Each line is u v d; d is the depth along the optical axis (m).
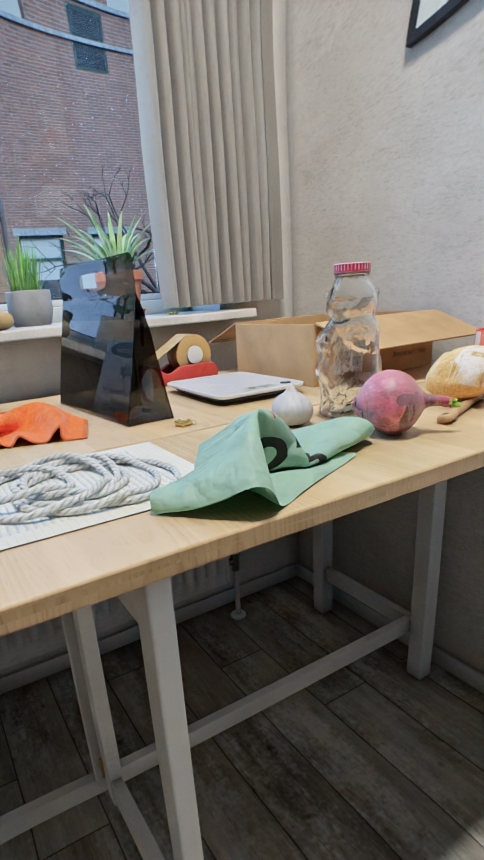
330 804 0.938
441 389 0.683
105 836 0.910
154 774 1.032
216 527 0.381
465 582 1.152
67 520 0.410
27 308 1.120
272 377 0.925
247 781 1.001
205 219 1.162
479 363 0.643
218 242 1.198
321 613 1.509
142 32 0.994
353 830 0.887
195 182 1.126
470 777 0.965
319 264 1.317
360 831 0.884
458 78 0.916
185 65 1.047
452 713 1.117
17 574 0.335
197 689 1.253
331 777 0.993
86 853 0.883
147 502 0.434
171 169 1.085
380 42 1.029
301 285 1.393
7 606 0.301
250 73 1.115
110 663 1.368
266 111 1.201
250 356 1.039
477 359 0.647
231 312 1.210
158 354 1.043
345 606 1.533
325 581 1.474
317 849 0.861
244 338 1.043
